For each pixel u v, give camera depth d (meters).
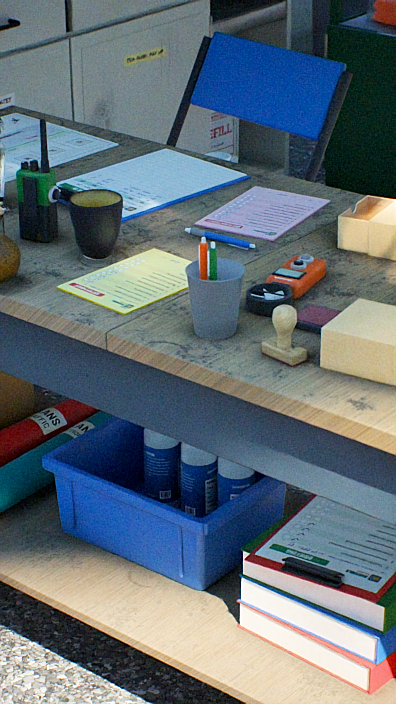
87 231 2.542
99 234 2.543
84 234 2.548
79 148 3.069
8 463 2.991
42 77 4.056
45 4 3.997
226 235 2.668
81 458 2.910
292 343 2.293
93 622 2.671
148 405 2.388
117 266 2.545
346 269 2.534
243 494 2.727
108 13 4.182
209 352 2.268
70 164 2.995
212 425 2.315
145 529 2.755
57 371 2.495
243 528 2.771
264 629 2.605
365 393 2.151
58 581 2.766
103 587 2.749
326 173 5.089
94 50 4.177
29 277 2.516
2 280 2.468
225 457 2.320
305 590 2.524
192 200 2.818
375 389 2.162
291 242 2.641
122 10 4.220
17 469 2.968
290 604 2.549
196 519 2.657
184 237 2.662
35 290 2.470
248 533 2.790
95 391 2.454
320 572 2.462
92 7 4.130
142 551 2.784
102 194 2.595
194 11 4.446
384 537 2.591
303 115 3.432
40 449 3.029
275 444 2.247
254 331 2.330
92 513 2.830
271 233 2.666
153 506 2.704
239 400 2.263
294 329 2.335
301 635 2.548
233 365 2.231
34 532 2.908
